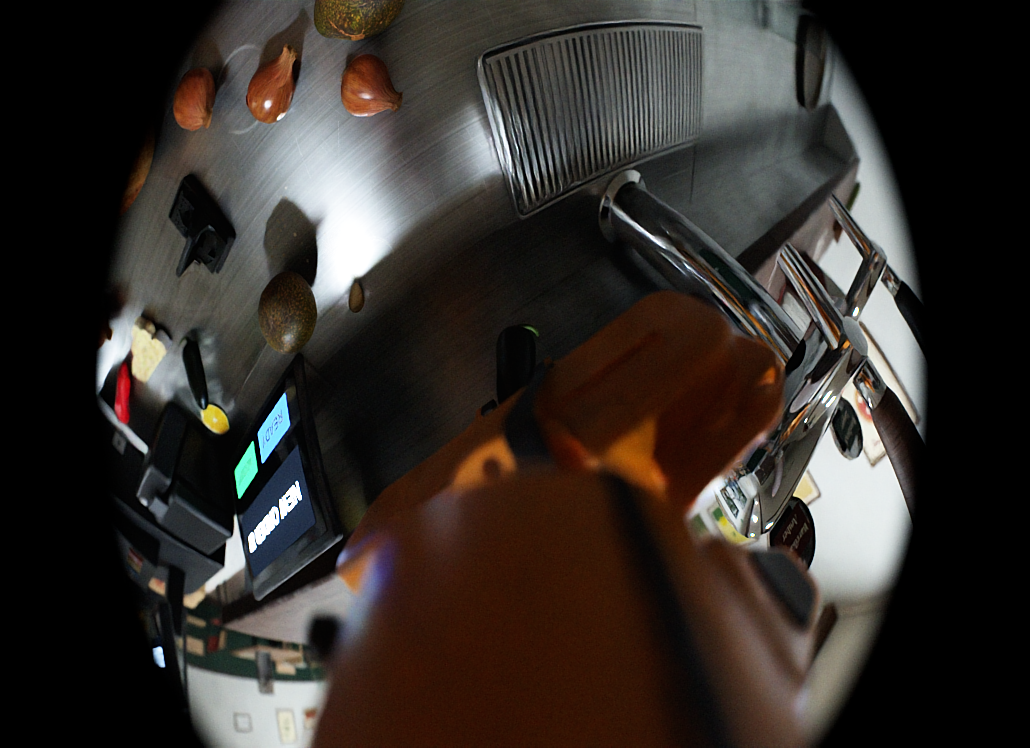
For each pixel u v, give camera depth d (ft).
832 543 3.020
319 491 0.704
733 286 0.754
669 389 0.228
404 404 1.379
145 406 0.543
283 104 0.439
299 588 0.853
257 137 0.492
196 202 0.427
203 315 0.648
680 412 0.229
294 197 0.685
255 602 0.857
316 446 0.746
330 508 0.698
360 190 0.803
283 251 0.761
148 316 0.434
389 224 0.929
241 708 4.780
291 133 0.560
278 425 0.776
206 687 3.575
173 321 0.547
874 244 0.265
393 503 0.421
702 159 1.285
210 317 0.676
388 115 0.698
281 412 0.778
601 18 0.688
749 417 0.183
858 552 2.135
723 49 0.812
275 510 0.734
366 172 0.777
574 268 1.446
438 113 0.767
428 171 0.879
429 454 1.189
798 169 1.411
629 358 0.328
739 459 0.183
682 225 0.939
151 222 0.310
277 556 0.707
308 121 0.572
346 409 1.324
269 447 0.775
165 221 0.363
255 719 5.144
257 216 0.633
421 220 0.979
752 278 0.723
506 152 0.937
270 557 0.714
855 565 2.179
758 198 1.351
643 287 1.268
